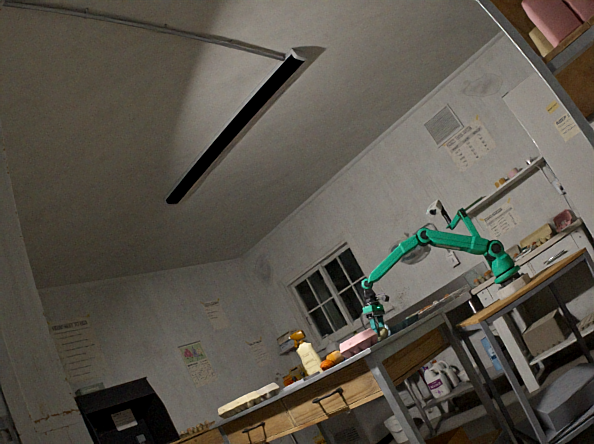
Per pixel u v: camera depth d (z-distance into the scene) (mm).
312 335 5031
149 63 2169
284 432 2076
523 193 3600
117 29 1869
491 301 3244
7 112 1896
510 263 2059
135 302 4315
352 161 4566
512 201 3663
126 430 3494
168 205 3425
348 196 4652
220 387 4406
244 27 2279
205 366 4430
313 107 3339
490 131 3739
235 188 3890
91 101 2176
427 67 3579
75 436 713
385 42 2998
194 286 4919
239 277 5431
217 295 5061
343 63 3006
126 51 2016
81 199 2876
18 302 779
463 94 3860
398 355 1948
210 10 2059
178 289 4755
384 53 3117
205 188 3631
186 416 3973
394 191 4340
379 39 2935
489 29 3447
